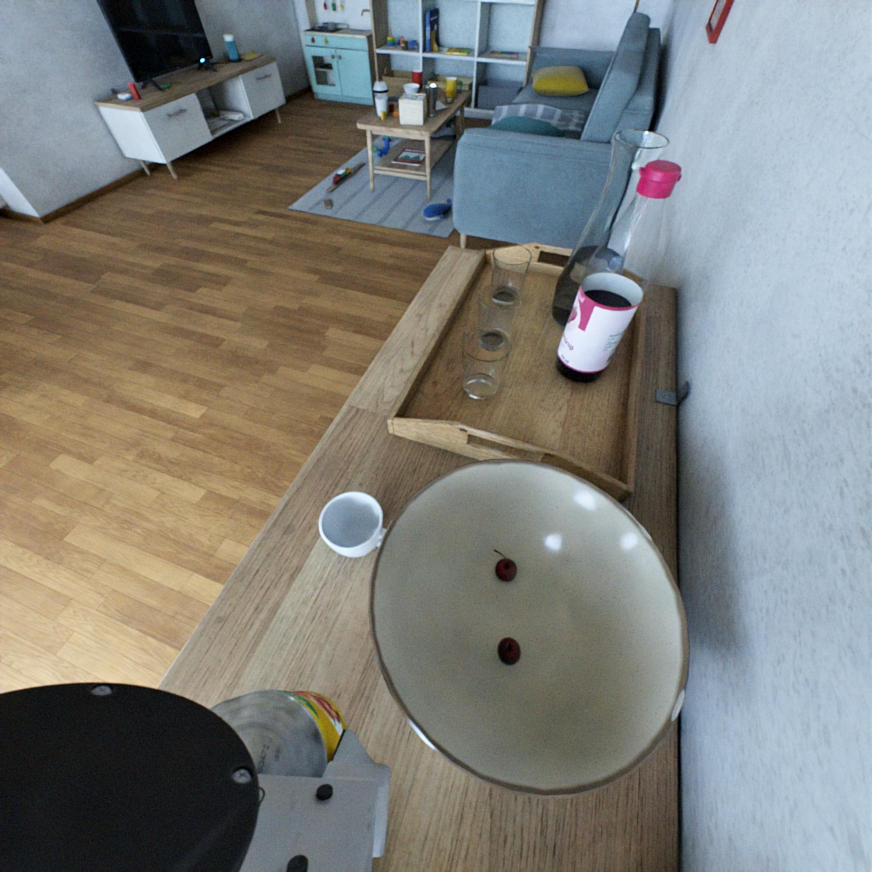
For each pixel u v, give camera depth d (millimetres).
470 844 291
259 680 353
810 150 406
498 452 470
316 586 402
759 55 655
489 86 3814
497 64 3694
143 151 2783
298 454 1480
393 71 3983
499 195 1942
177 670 357
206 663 361
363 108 4022
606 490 448
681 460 489
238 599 394
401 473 482
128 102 2598
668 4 3078
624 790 309
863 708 198
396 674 280
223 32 3306
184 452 1485
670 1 3063
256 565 415
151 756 70
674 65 1772
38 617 1140
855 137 340
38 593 1180
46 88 2382
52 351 1821
